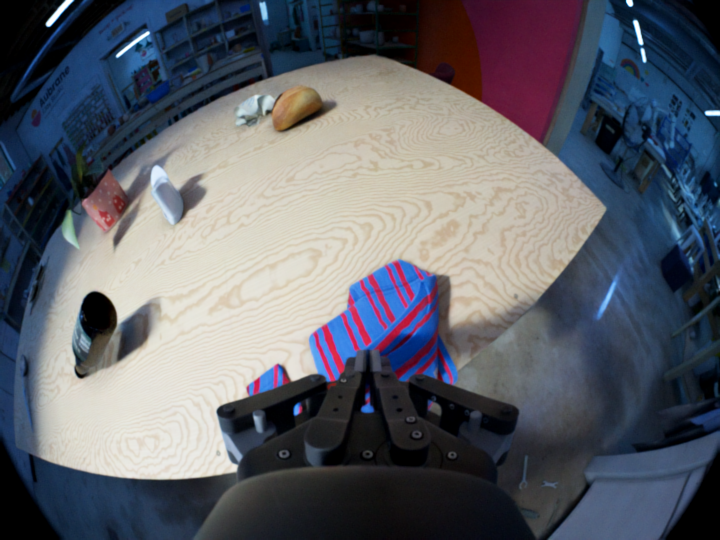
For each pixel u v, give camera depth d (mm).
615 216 1494
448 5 1470
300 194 360
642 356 714
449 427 80
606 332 920
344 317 228
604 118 2079
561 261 263
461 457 50
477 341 220
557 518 388
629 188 1808
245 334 236
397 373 178
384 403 77
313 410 99
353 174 380
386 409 73
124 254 319
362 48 2986
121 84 4444
